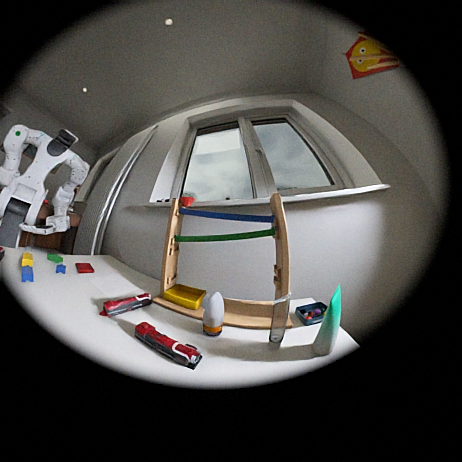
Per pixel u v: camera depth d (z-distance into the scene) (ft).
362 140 1.054
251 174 2.081
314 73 1.817
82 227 1.739
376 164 0.797
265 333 0.218
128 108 3.838
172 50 1.712
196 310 0.474
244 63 2.210
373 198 0.678
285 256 0.572
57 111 2.380
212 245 1.118
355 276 0.399
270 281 0.738
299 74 2.131
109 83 2.363
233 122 3.488
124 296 0.479
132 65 1.947
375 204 0.636
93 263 0.824
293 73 2.171
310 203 1.013
